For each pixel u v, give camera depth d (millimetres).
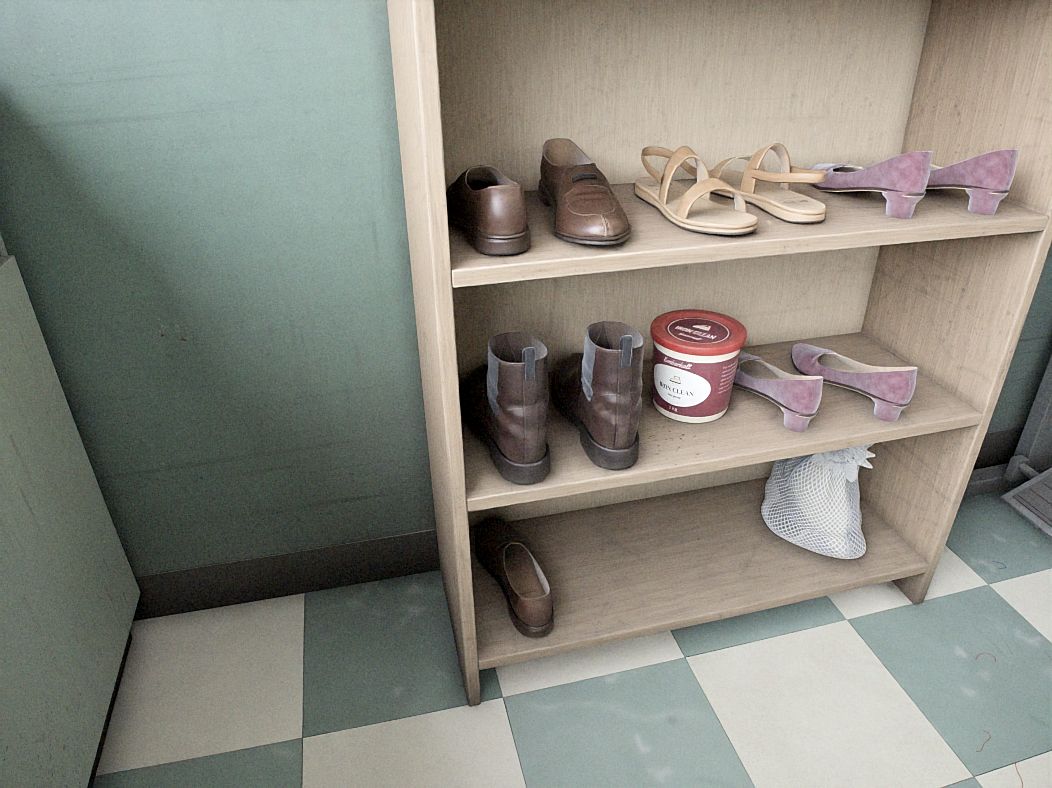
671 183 972
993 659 1129
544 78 955
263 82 891
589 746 1024
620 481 934
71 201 903
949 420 1028
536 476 906
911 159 841
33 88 832
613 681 1121
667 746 1020
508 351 934
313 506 1215
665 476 948
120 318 989
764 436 1000
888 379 994
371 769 998
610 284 1128
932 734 1018
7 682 720
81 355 1001
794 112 1059
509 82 948
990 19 929
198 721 1066
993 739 1005
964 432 1080
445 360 791
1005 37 912
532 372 838
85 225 921
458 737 1041
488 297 1091
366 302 1063
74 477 962
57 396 942
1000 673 1105
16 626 756
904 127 1113
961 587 1270
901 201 869
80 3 803
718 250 803
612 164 1035
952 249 1056
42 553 840
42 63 822
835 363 1167
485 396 960
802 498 1179
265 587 1272
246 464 1147
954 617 1210
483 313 1102
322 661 1165
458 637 1089
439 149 681
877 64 1052
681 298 1170
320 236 1001
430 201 703
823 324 1264
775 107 1049
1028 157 908
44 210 900
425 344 956
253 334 1046
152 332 1010
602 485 930
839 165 1003
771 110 1050
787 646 1171
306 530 1236
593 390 903
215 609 1266
